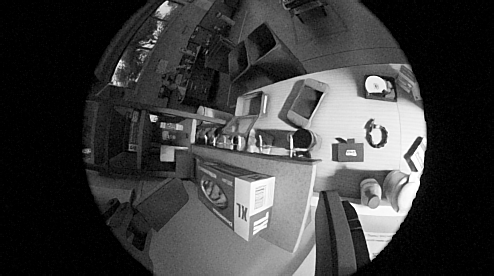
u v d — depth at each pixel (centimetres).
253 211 17.9
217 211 24.2
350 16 78.1
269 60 79.4
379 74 27.0
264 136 65.7
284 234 18.6
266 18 209.9
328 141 43.8
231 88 262.2
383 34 50.2
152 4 123.0
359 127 34.9
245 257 15.5
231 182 21.3
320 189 43.1
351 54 93.1
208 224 25.2
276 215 20.8
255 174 24.0
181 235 18.0
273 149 63.0
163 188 5.6
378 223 16.2
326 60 118.2
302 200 17.9
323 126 45.9
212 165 30.9
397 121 22.7
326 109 45.4
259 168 25.5
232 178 21.2
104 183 23.2
